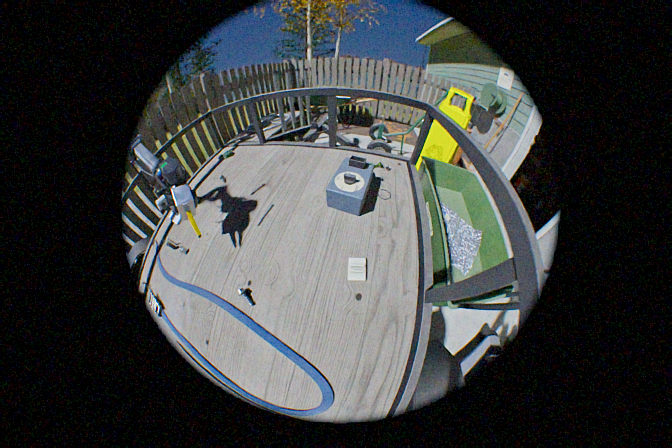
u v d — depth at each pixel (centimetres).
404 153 163.5
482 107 114.2
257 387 10.5
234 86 97.8
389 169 58.8
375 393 12.4
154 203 48.8
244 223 41.7
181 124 58.8
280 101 97.2
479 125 139.9
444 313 58.4
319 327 25.2
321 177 55.3
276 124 137.7
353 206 41.3
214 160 67.9
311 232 40.8
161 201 18.8
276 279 31.8
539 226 86.6
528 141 52.6
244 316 23.8
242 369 13.5
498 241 43.2
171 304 17.3
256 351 18.5
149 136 30.3
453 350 39.0
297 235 40.0
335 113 54.2
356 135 187.7
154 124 30.9
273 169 59.0
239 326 22.2
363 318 26.7
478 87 112.4
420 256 37.3
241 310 25.2
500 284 9.0
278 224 42.3
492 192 14.4
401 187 53.5
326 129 96.2
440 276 39.5
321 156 65.1
